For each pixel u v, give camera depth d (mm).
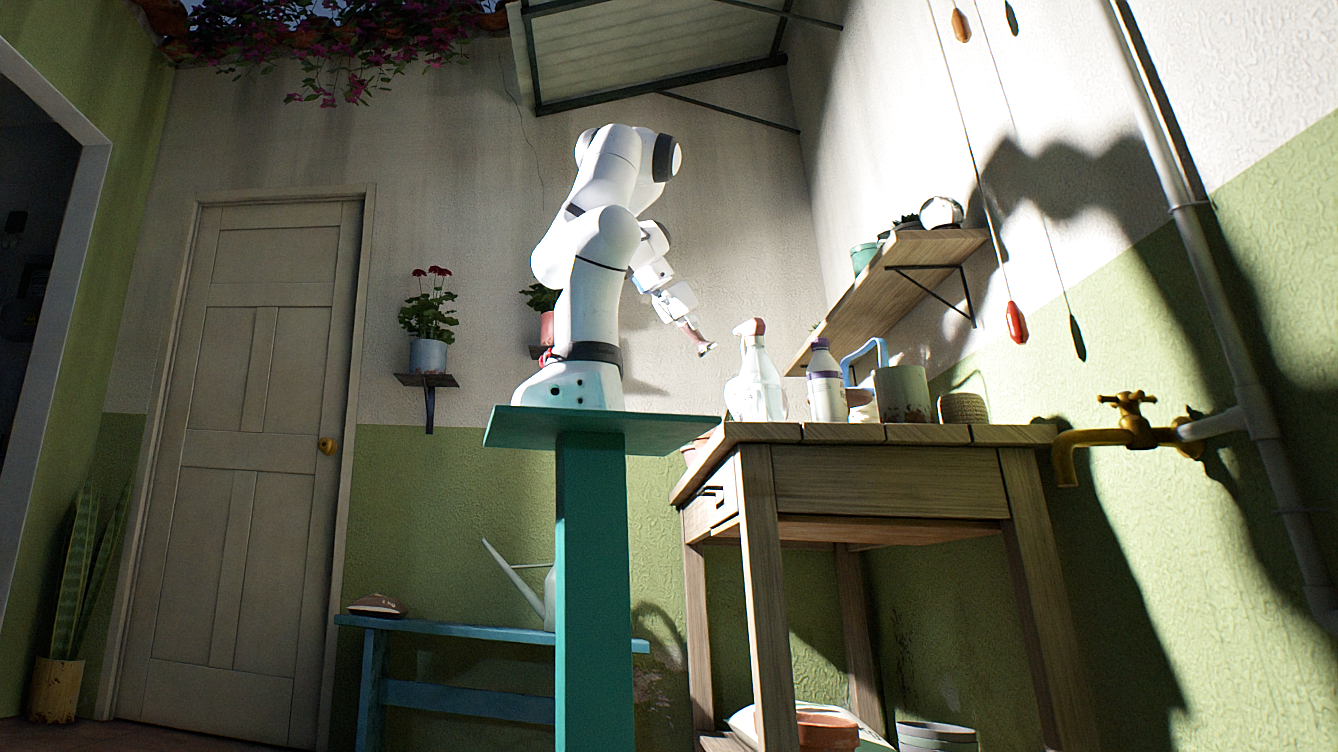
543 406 1307
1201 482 961
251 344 3151
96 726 2535
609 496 1242
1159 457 1037
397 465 2739
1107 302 1143
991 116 1468
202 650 2696
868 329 1996
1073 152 1214
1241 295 892
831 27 2314
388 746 2372
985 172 1500
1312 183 793
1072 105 1211
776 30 2855
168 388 3143
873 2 2048
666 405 2585
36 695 2525
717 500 1646
